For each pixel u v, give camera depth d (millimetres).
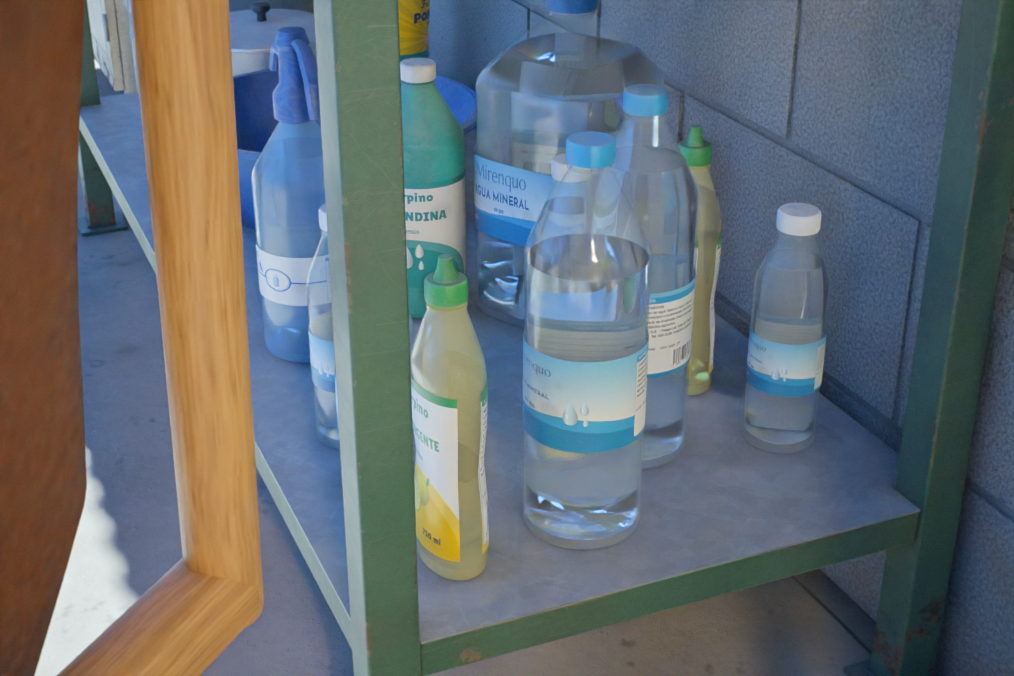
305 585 1420
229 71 545
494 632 1050
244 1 2297
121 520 1523
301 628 1360
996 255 1089
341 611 1077
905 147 1202
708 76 1476
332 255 902
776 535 1144
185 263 571
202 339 589
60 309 558
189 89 534
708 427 1298
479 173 1439
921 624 1233
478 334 1467
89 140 2071
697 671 1304
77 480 607
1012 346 1125
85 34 2118
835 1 1256
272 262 1366
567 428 1076
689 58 1505
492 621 1046
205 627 635
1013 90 1029
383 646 1010
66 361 573
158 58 528
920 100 1174
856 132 1261
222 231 570
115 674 593
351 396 920
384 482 953
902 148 1206
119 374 1818
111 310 1987
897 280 1245
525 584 1086
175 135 543
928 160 1178
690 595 1115
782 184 1385
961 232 1072
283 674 1300
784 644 1338
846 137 1276
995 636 1207
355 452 937
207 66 533
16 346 532
